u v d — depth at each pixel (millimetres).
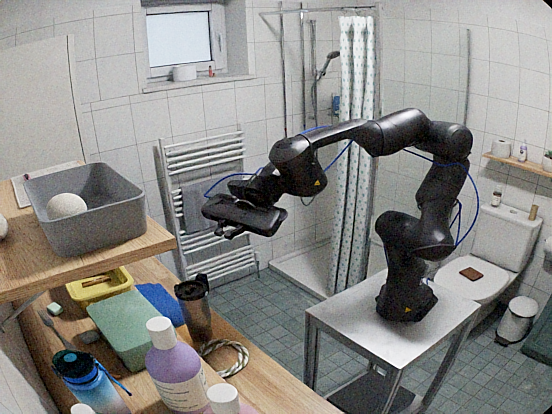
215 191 2360
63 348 717
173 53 2199
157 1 1970
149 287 1401
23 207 670
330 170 3021
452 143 984
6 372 370
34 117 1001
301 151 940
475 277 2058
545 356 1828
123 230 543
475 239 2321
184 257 2454
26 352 650
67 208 548
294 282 2825
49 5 1459
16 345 582
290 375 1044
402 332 1197
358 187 2038
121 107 1946
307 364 1476
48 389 599
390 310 1248
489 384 1796
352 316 1287
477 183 2373
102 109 1891
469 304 1293
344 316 1290
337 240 2319
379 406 1202
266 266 3039
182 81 2137
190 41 2224
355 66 1771
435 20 2120
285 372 1056
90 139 1919
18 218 632
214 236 2639
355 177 2045
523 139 2010
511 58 1847
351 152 2001
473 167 2357
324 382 1979
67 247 502
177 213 2406
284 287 2807
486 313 2275
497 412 1562
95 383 473
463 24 1983
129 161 2097
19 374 445
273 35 2268
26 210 662
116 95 1903
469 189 2436
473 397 1730
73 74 1018
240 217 984
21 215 643
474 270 2121
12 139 985
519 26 1679
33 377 546
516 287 2343
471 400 1711
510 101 1983
